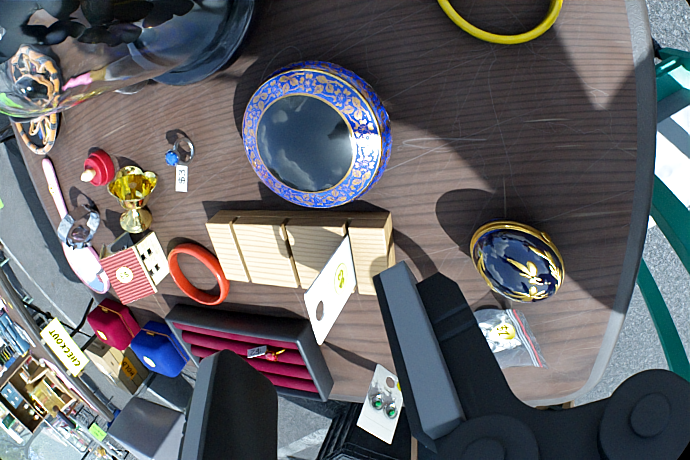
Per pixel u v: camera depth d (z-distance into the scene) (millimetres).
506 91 191
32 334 1094
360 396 397
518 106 193
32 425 2849
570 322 257
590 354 266
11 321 1260
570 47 162
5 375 2723
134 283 340
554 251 200
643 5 126
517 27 168
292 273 288
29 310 3726
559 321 260
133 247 328
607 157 185
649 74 147
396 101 217
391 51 201
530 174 212
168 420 1973
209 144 278
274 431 76
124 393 3488
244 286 354
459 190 234
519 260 195
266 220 277
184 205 323
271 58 226
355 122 195
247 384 78
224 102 254
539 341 277
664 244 830
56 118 303
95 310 470
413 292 60
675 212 275
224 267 311
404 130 225
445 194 239
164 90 264
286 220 275
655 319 478
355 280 274
